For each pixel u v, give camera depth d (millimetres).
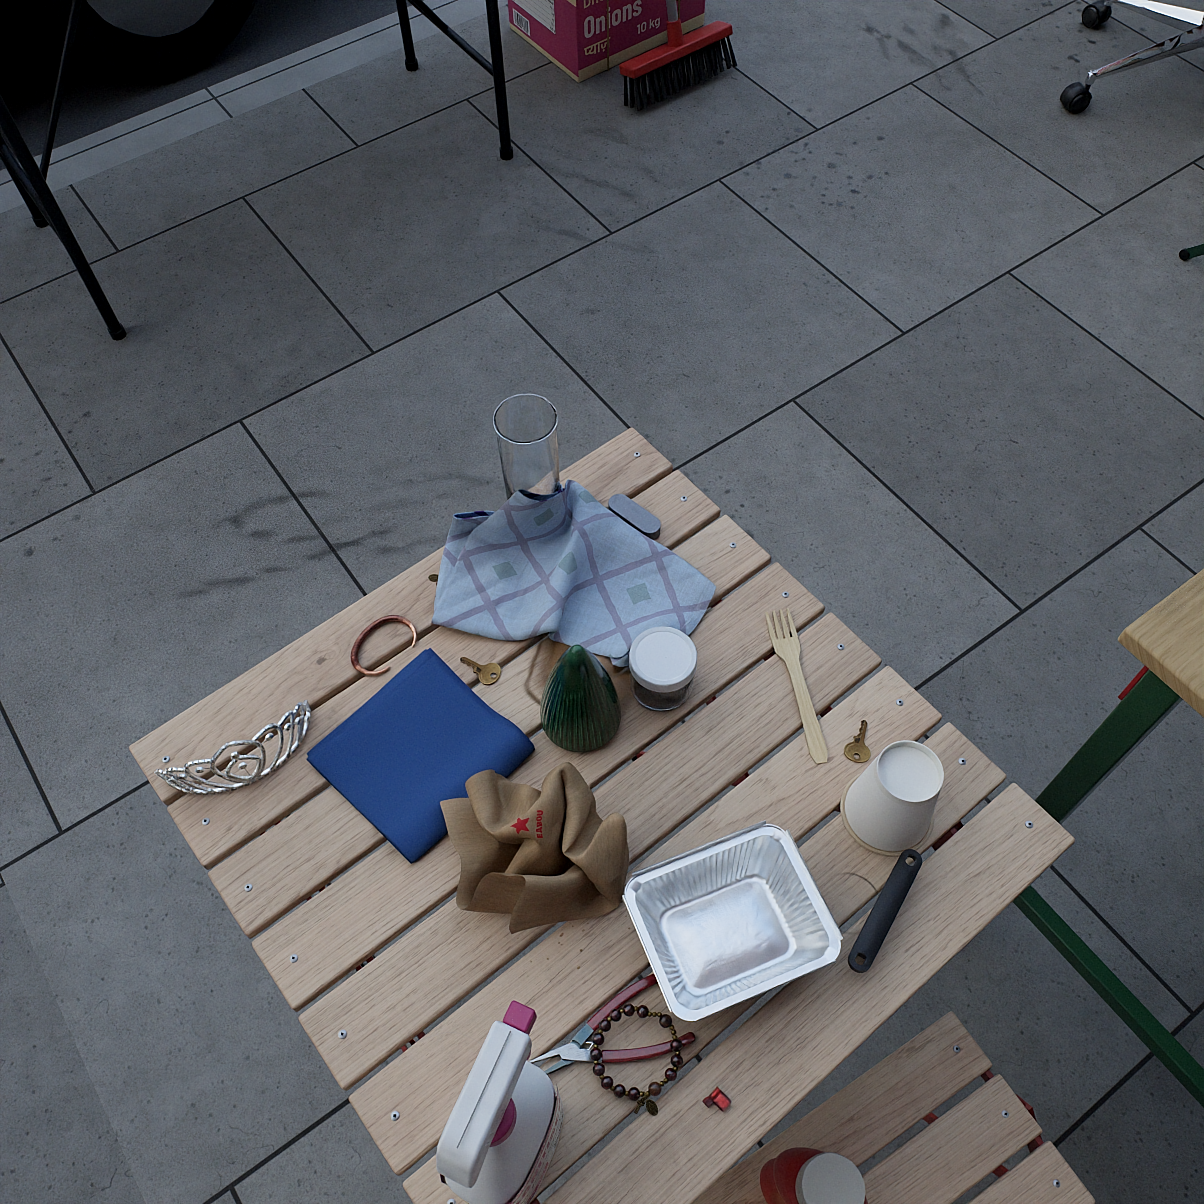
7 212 2492
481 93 2694
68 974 1608
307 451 2114
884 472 2065
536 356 2234
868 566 1956
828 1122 1079
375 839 959
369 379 2209
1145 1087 1505
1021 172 2507
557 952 906
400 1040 873
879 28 2808
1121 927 1618
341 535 2010
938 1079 1098
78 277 2377
